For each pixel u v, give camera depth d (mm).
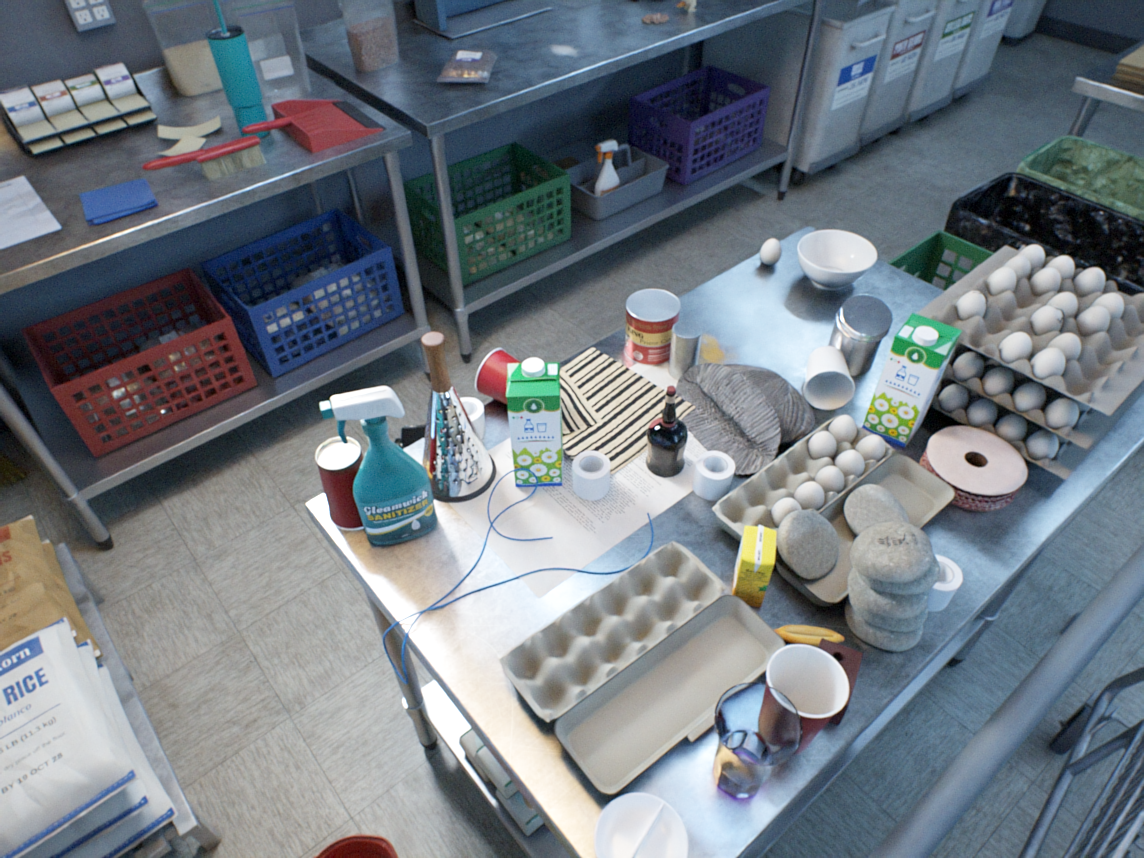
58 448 2211
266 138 2074
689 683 970
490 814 1724
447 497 1184
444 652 1013
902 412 1201
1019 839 1660
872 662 987
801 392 1335
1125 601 1050
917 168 3684
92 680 1574
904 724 1839
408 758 1815
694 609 1002
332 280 2336
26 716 1394
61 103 2078
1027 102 4146
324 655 2005
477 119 2196
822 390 1334
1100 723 1603
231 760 1823
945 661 1687
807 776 892
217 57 1916
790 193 3556
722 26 2609
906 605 938
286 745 1844
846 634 1015
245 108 2008
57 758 1340
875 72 3415
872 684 967
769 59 3349
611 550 1118
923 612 972
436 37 2558
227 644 2035
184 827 1531
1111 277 1759
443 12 2536
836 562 1088
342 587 2147
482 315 2984
